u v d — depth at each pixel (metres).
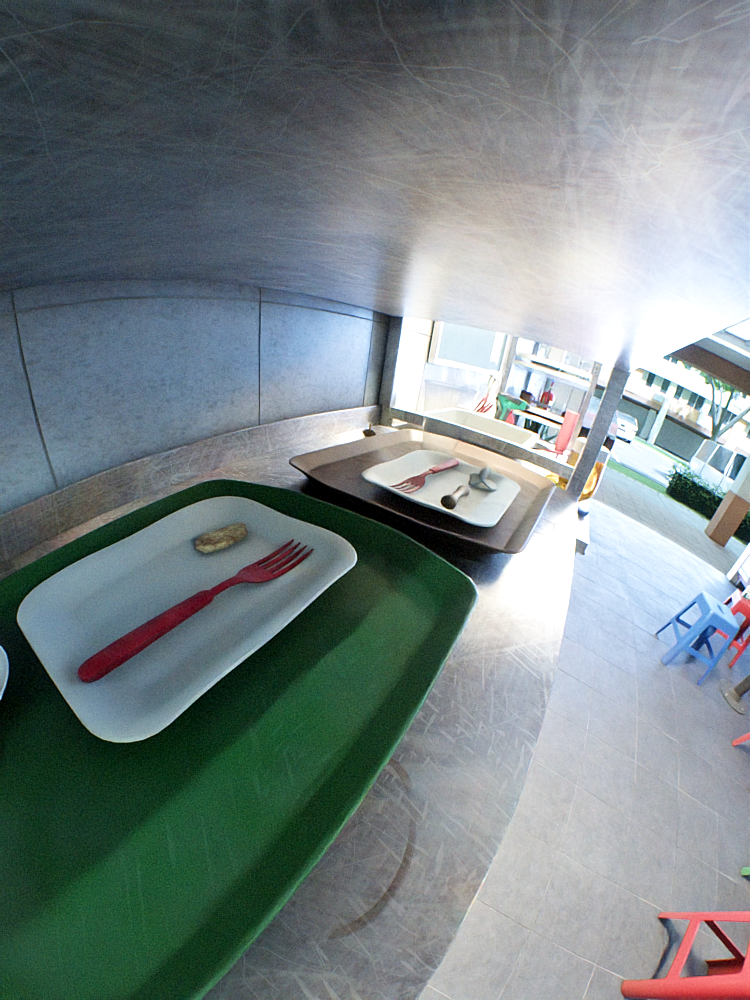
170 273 0.224
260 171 0.068
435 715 0.185
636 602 1.967
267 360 0.411
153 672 0.183
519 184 0.052
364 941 0.104
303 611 0.235
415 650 0.214
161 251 0.156
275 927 0.108
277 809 0.141
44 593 0.210
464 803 0.148
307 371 0.478
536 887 0.798
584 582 2.076
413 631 0.227
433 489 0.402
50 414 0.249
